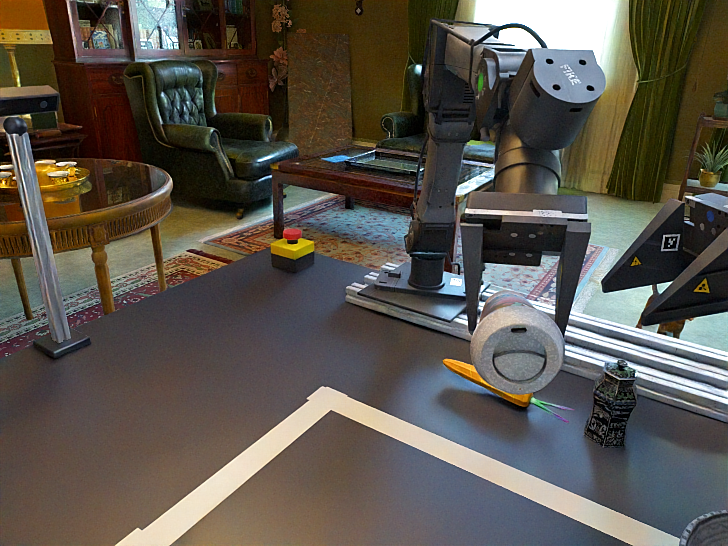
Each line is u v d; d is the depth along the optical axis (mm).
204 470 632
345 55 5466
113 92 3979
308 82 5396
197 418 717
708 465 664
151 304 1012
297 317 982
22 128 734
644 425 731
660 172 4326
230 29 5042
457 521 576
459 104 783
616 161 4444
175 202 4084
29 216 776
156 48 4401
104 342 884
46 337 870
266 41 5700
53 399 744
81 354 849
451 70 727
